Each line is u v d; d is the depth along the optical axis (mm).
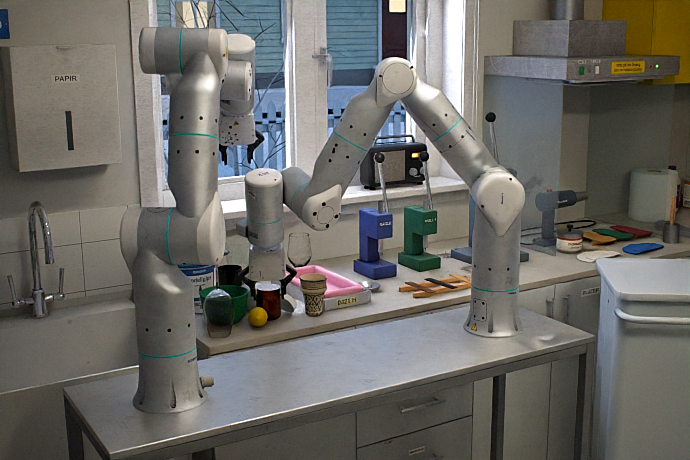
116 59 2681
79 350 2659
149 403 1895
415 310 2659
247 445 2442
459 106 3394
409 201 3332
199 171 1837
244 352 2240
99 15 2630
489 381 2871
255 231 2368
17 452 2142
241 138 2506
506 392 2920
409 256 3060
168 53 1870
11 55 2405
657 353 2536
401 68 2202
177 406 1893
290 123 3178
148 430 1810
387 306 2652
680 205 4077
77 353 2657
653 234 3523
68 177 2672
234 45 2317
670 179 3701
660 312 2509
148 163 2783
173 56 1873
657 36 3469
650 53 3494
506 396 2924
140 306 1866
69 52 2483
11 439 2126
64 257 2704
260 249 2421
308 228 3139
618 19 3607
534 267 3061
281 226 2387
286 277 2502
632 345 2538
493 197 2253
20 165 2472
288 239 3106
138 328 1888
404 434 2732
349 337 2343
